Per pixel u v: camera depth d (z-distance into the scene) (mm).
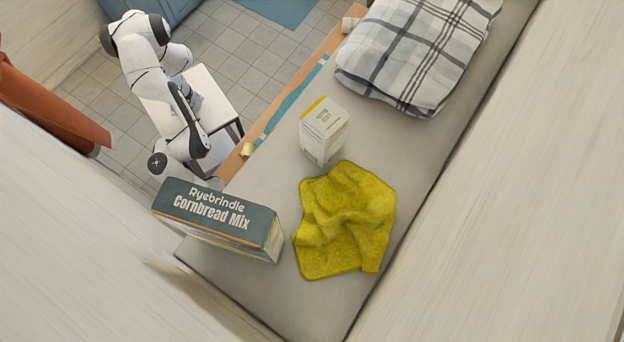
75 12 2535
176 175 1066
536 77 389
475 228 276
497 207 259
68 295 177
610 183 149
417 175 615
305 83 1642
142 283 292
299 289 546
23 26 2295
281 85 2710
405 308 329
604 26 276
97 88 2702
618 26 248
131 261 342
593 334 111
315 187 575
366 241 556
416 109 610
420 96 591
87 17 2631
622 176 145
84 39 2707
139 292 263
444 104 615
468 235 282
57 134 1463
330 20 2947
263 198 600
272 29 2912
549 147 234
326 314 533
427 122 654
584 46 293
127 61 1024
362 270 545
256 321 519
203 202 392
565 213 168
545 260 160
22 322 130
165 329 227
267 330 511
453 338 200
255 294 543
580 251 141
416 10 642
